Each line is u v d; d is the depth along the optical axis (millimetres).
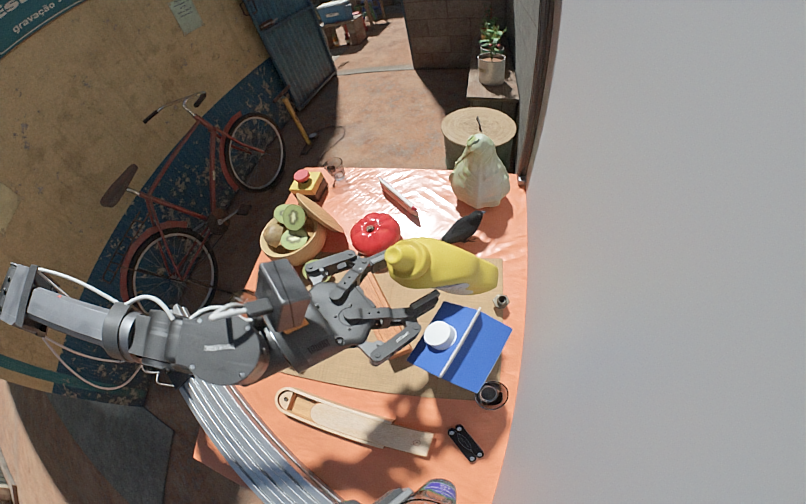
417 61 2766
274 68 2263
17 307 128
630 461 90
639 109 147
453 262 272
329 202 729
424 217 656
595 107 226
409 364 478
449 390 440
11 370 415
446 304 305
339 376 480
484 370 258
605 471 106
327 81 2895
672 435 71
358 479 364
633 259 158
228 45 1680
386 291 565
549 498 153
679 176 111
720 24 52
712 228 84
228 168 1615
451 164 1618
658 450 75
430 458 376
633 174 164
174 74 1337
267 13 1798
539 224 479
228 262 1766
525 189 658
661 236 128
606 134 207
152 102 1253
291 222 583
